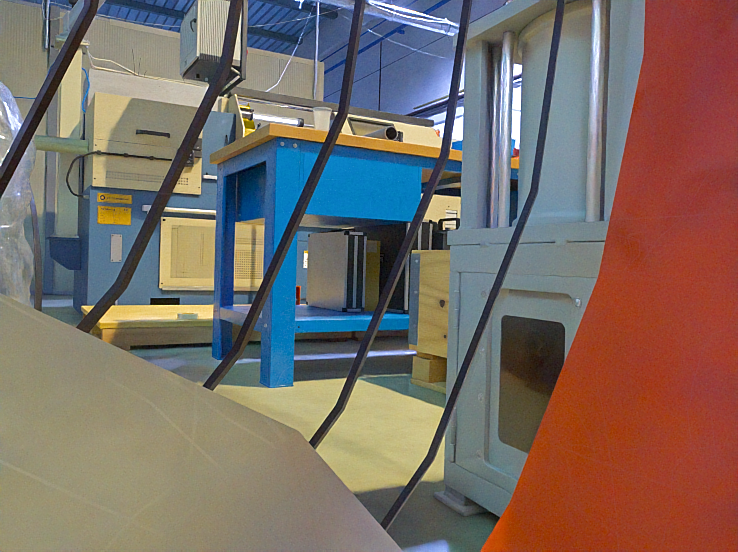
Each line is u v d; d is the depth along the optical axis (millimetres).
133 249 129
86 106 4865
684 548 117
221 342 2629
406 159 2328
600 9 863
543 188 964
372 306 2641
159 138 3891
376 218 2270
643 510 128
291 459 70
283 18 17394
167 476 62
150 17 17609
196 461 64
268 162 2136
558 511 147
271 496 68
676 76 162
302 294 4405
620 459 138
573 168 919
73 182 4180
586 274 825
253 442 68
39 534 55
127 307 3616
